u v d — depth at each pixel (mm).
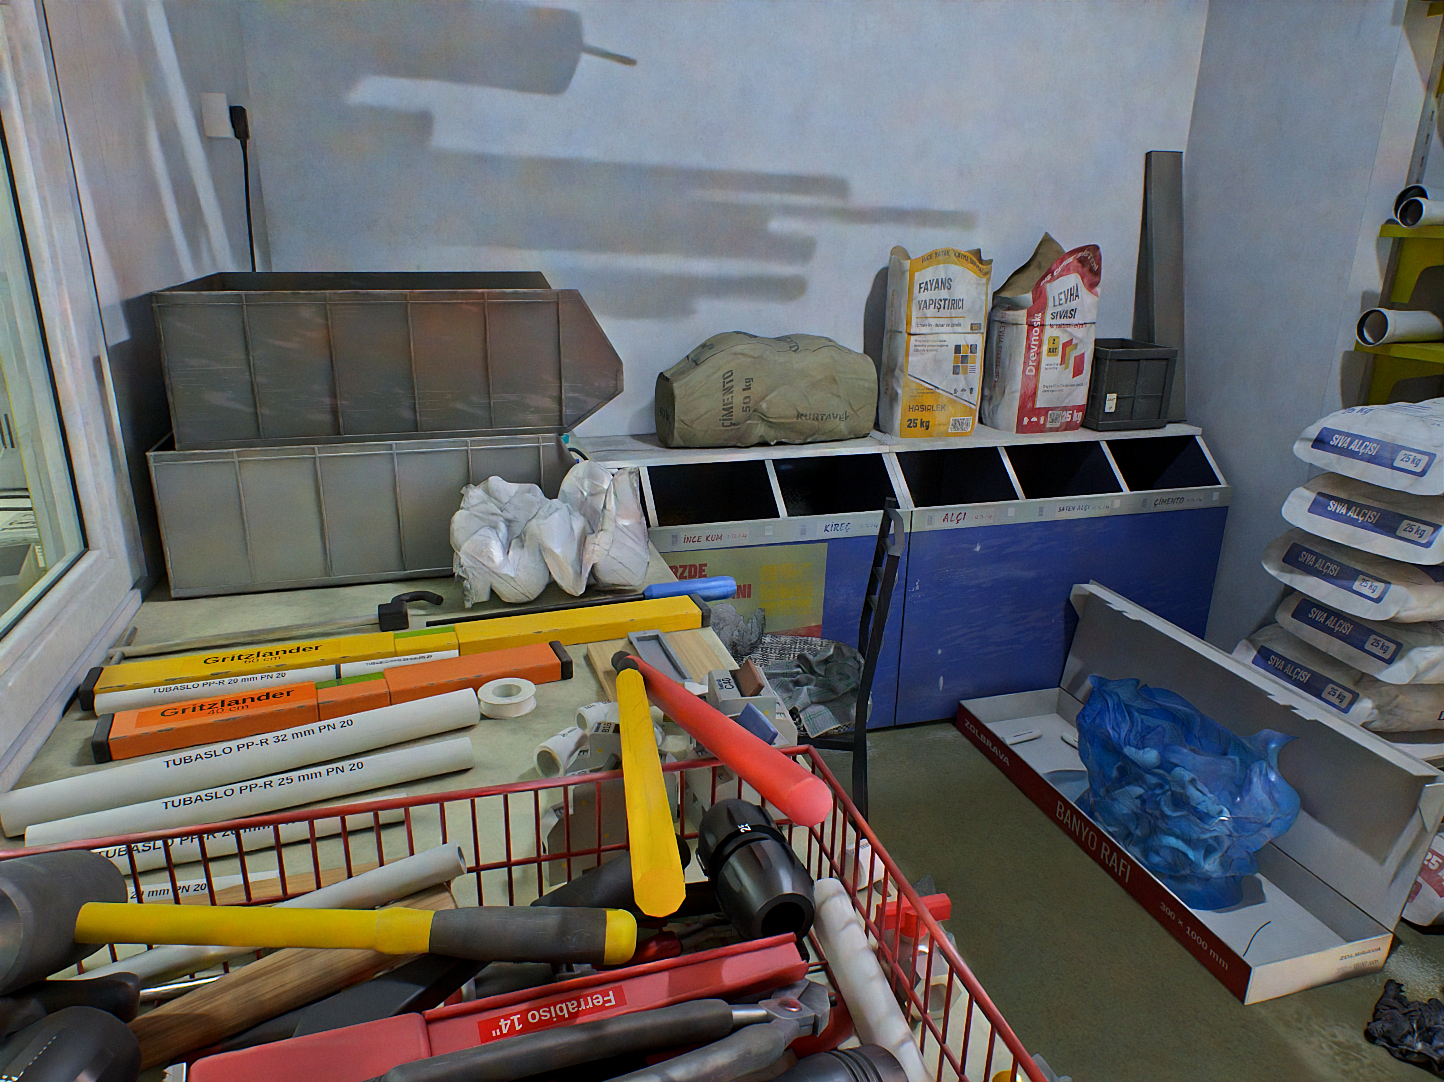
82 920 454
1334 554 2035
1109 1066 1613
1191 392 2892
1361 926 1858
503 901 638
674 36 2360
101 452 1040
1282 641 2227
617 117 2380
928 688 2637
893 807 2314
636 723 607
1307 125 2448
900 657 2581
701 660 965
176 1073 392
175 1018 481
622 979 465
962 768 2483
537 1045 376
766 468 2453
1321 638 2107
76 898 457
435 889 557
